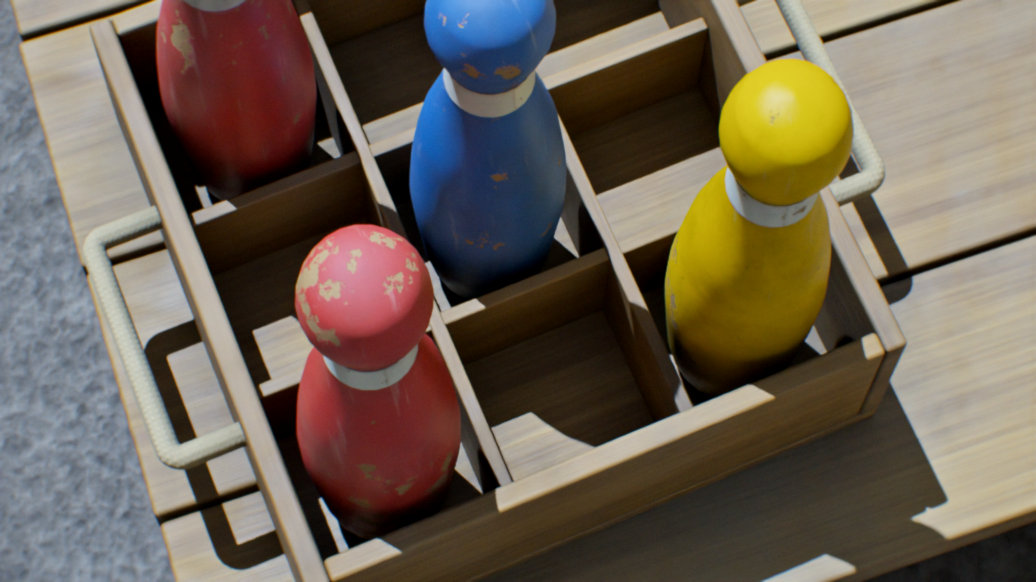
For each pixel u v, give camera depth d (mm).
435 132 886
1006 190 1045
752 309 887
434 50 822
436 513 899
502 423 992
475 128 867
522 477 983
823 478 994
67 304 1814
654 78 1023
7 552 1741
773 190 803
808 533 985
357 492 884
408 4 1050
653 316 1010
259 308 1009
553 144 899
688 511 988
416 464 871
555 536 961
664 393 951
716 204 862
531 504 905
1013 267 1031
